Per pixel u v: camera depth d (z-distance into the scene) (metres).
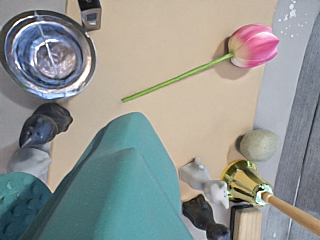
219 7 0.377
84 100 0.331
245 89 0.413
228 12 0.383
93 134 0.341
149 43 0.349
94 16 0.268
